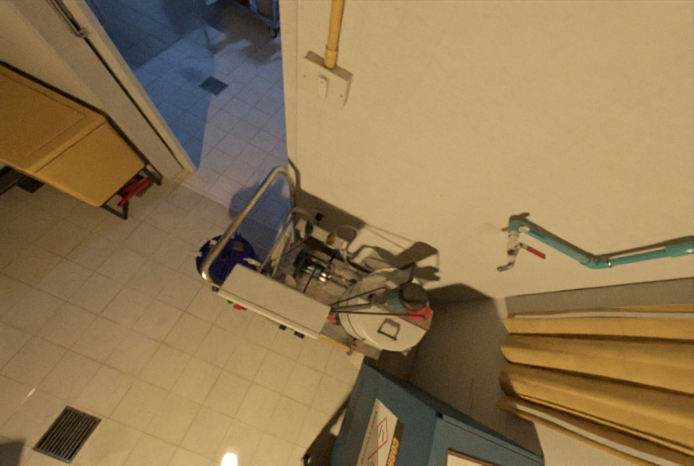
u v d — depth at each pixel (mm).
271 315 634
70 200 1446
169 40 2092
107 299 1315
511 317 999
